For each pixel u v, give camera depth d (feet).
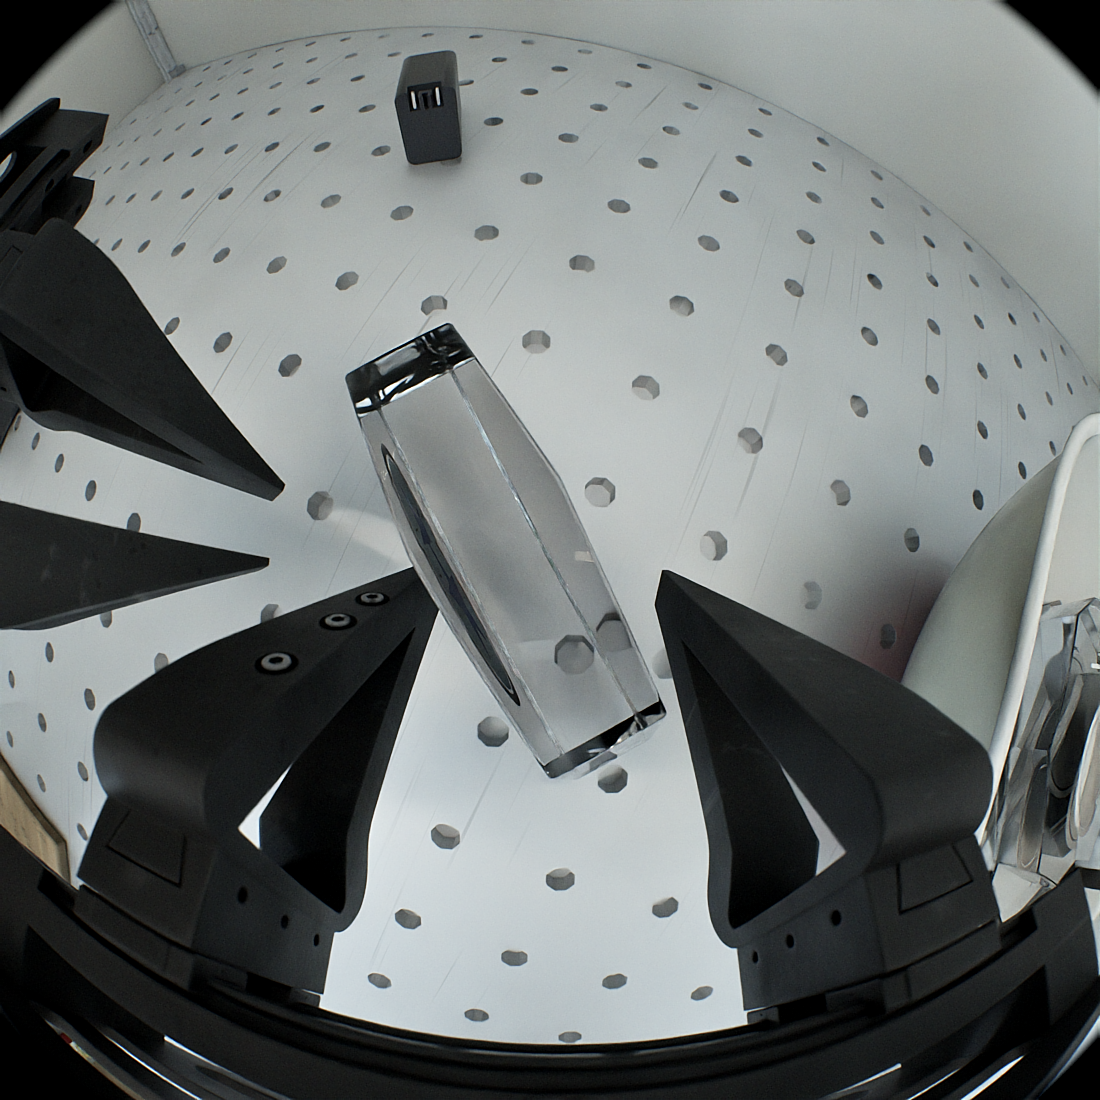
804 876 0.211
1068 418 0.748
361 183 0.663
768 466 0.649
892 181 0.775
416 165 0.673
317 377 0.621
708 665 0.262
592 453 0.634
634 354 0.653
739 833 0.219
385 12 0.674
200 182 0.652
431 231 0.657
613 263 0.668
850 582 0.642
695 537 0.632
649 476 0.636
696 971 0.566
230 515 0.593
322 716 0.186
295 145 0.671
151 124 0.679
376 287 0.641
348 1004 0.520
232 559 0.248
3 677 0.511
